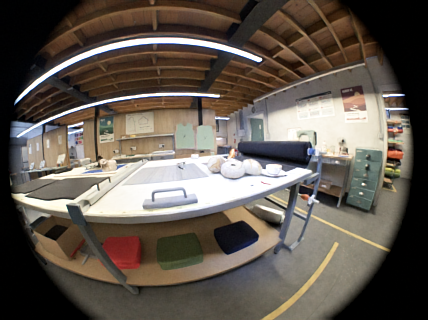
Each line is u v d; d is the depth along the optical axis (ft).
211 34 3.125
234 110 15.903
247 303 1.118
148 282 1.241
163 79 7.023
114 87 5.778
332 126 4.758
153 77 5.754
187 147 9.685
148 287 1.435
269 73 5.733
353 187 2.855
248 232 2.699
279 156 3.325
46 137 3.974
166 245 2.217
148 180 2.042
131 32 2.074
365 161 2.249
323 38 1.804
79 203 0.718
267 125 10.964
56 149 4.944
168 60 4.851
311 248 2.104
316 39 2.105
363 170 2.351
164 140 9.331
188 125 9.507
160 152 7.647
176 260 1.796
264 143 3.915
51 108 3.151
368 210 1.779
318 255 1.711
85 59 2.175
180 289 1.581
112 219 0.831
